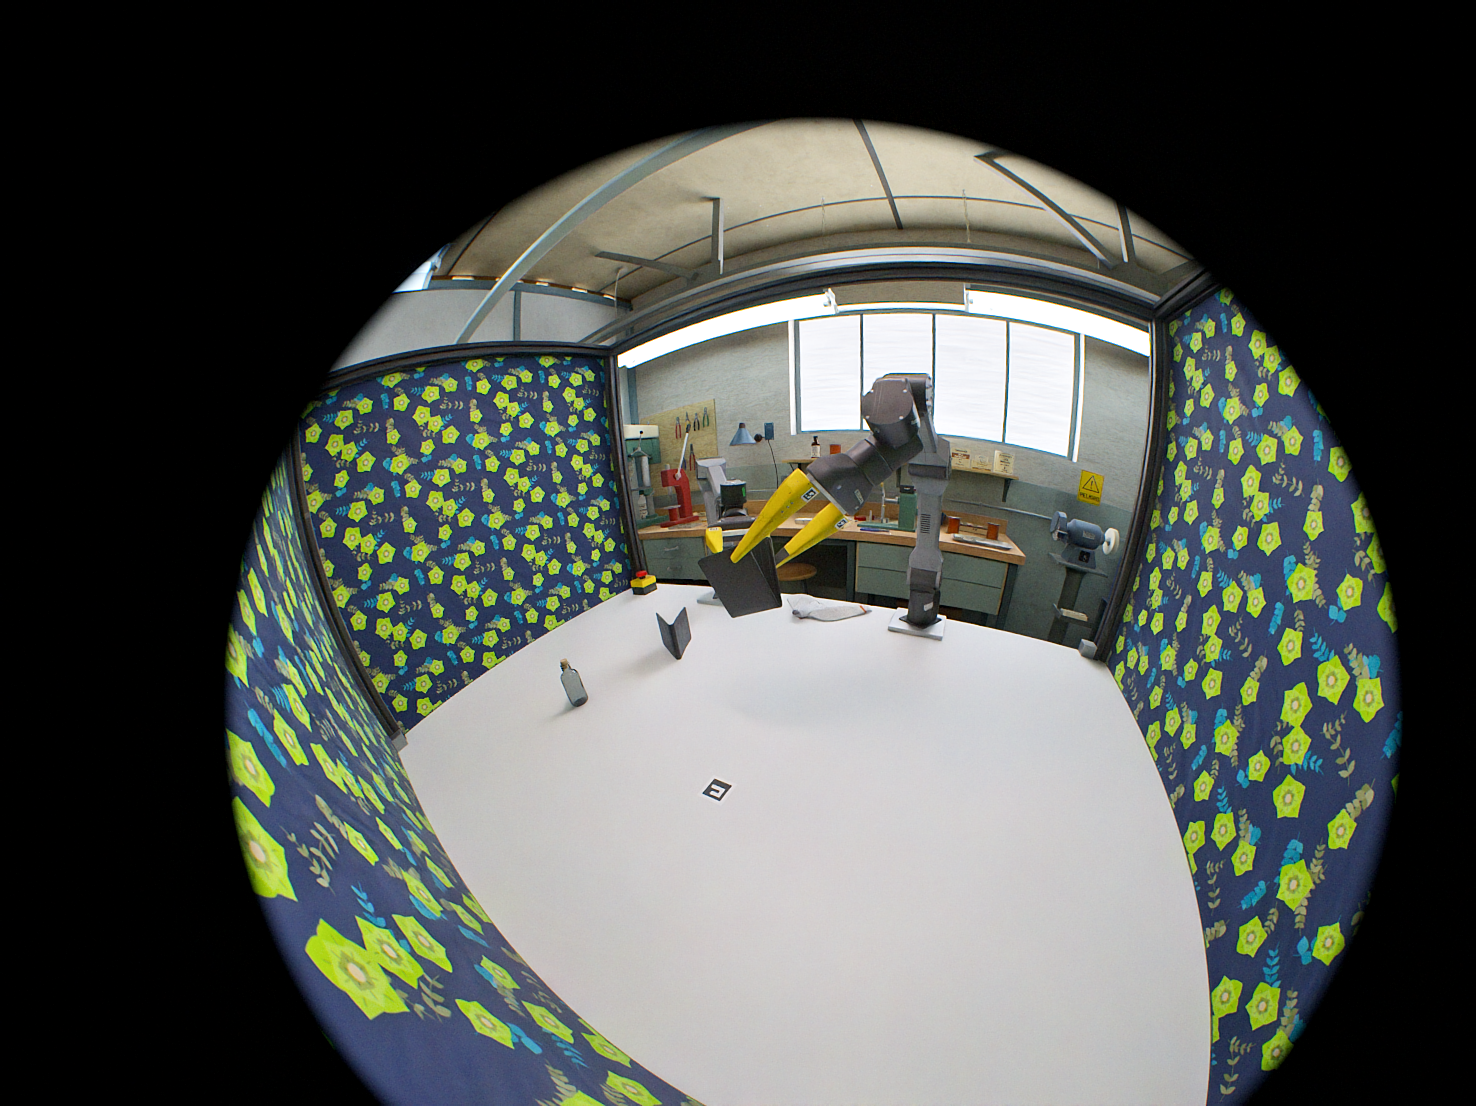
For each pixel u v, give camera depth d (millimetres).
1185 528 387
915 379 304
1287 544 149
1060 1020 206
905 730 563
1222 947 173
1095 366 993
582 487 892
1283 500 135
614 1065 159
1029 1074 171
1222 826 255
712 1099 176
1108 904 294
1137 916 270
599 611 1060
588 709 618
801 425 1930
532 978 219
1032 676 694
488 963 166
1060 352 1083
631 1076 156
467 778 454
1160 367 289
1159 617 502
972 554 1426
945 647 792
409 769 451
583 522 949
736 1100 177
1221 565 299
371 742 290
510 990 156
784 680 684
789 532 1668
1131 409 1047
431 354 234
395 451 308
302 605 143
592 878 348
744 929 317
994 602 1533
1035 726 561
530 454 674
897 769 496
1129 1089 118
